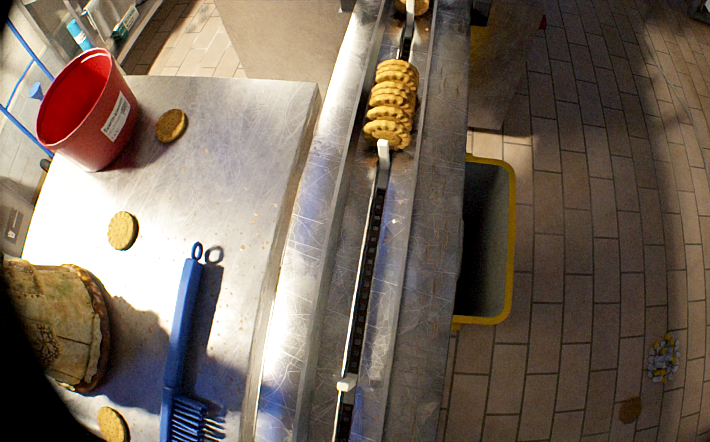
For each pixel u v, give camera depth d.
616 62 1.734
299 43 1.053
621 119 1.558
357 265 0.370
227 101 0.466
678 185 1.396
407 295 0.356
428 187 0.412
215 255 0.369
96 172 0.411
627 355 1.066
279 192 0.407
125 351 0.302
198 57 1.714
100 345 0.282
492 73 1.071
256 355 0.335
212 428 0.274
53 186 0.396
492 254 0.903
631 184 1.400
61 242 0.356
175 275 0.354
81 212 0.380
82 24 1.088
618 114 1.571
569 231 1.309
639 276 1.212
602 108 1.584
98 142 0.375
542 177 1.414
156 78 0.491
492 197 0.994
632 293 1.181
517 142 1.488
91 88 0.442
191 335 0.323
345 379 0.300
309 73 1.175
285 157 0.427
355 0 0.575
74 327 0.257
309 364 0.290
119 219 0.373
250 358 0.319
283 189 0.408
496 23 0.901
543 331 1.135
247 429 0.294
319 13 0.942
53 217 0.372
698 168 1.439
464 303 1.137
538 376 1.058
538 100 1.592
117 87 0.392
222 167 0.420
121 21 1.404
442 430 0.977
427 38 0.520
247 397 0.304
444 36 0.522
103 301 0.319
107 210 0.385
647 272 1.217
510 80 1.085
